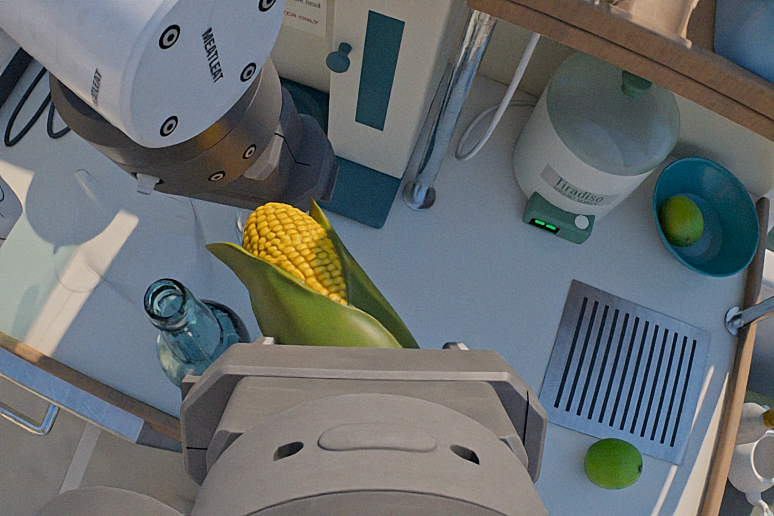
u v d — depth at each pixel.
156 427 0.597
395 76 0.487
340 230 0.639
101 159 0.638
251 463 0.124
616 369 0.619
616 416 0.603
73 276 0.595
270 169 0.316
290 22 0.564
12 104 0.649
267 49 0.201
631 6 0.371
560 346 0.621
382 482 0.106
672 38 0.338
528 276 0.644
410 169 0.669
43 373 0.601
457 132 0.689
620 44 0.355
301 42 0.588
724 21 0.353
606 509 0.574
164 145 0.187
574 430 0.596
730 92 0.350
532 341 0.622
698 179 0.671
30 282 0.588
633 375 0.618
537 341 0.623
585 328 0.630
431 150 0.554
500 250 0.650
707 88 0.357
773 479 0.995
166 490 1.357
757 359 1.244
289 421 0.136
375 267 0.630
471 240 0.650
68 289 0.590
